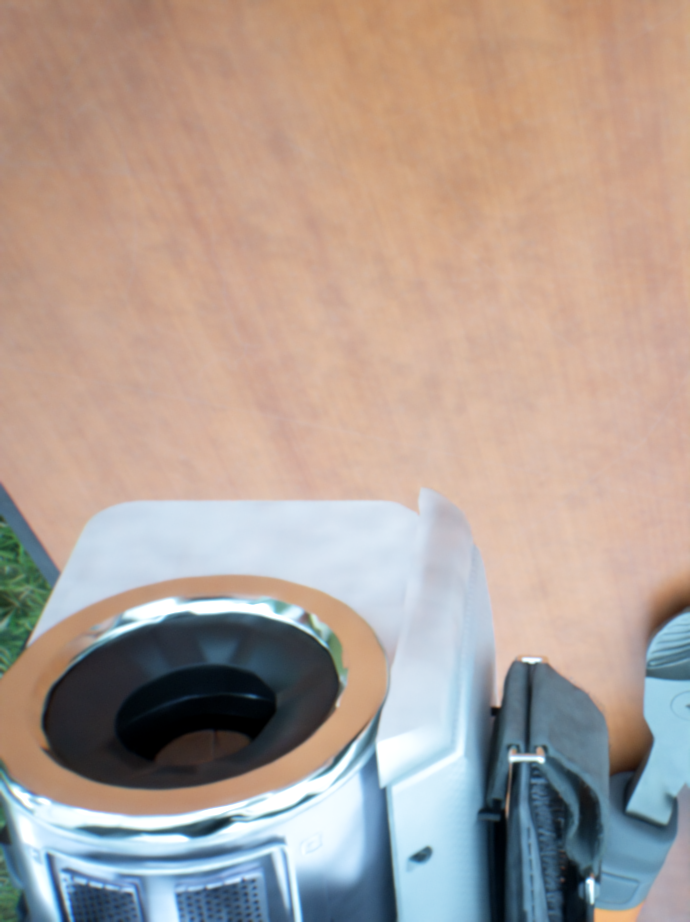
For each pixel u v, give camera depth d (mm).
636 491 321
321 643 188
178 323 287
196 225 269
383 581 201
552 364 294
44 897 174
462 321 286
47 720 178
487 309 283
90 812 163
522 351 291
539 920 192
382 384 298
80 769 171
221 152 258
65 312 285
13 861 183
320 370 295
